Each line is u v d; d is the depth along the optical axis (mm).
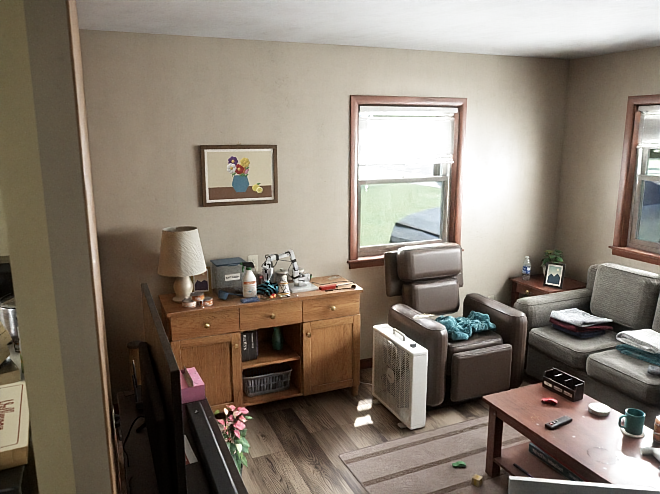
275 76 3646
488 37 3507
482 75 4277
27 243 876
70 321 923
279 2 2539
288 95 3704
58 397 938
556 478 2767
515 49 4025
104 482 997
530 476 2776
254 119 3644
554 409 2795
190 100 3463
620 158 4221
